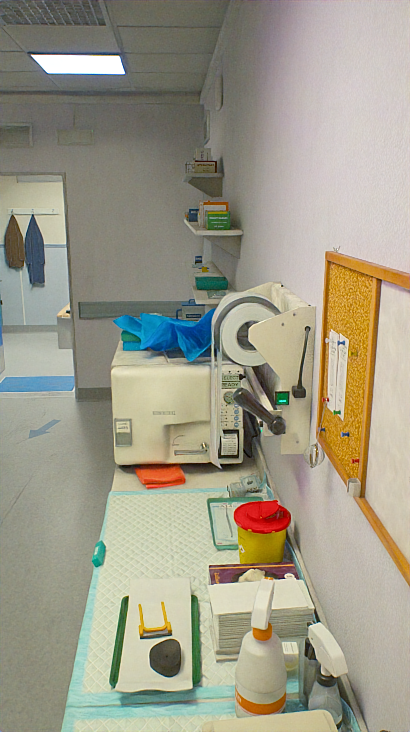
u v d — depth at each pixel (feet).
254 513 5.115
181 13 9.950
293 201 5.211
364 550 3.429
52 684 7.853
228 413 6.848
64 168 17.428
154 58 13.059
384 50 2.997
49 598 9.559
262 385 5.604
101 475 13.864
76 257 18.110
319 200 4.321
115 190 17.660
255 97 7.320
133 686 3.878
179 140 17.388
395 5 2.845
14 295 28.699
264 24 6.579
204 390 6.755
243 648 3.616
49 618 9.099
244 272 8.635
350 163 3.579
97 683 4.007
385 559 3.093
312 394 4.624
